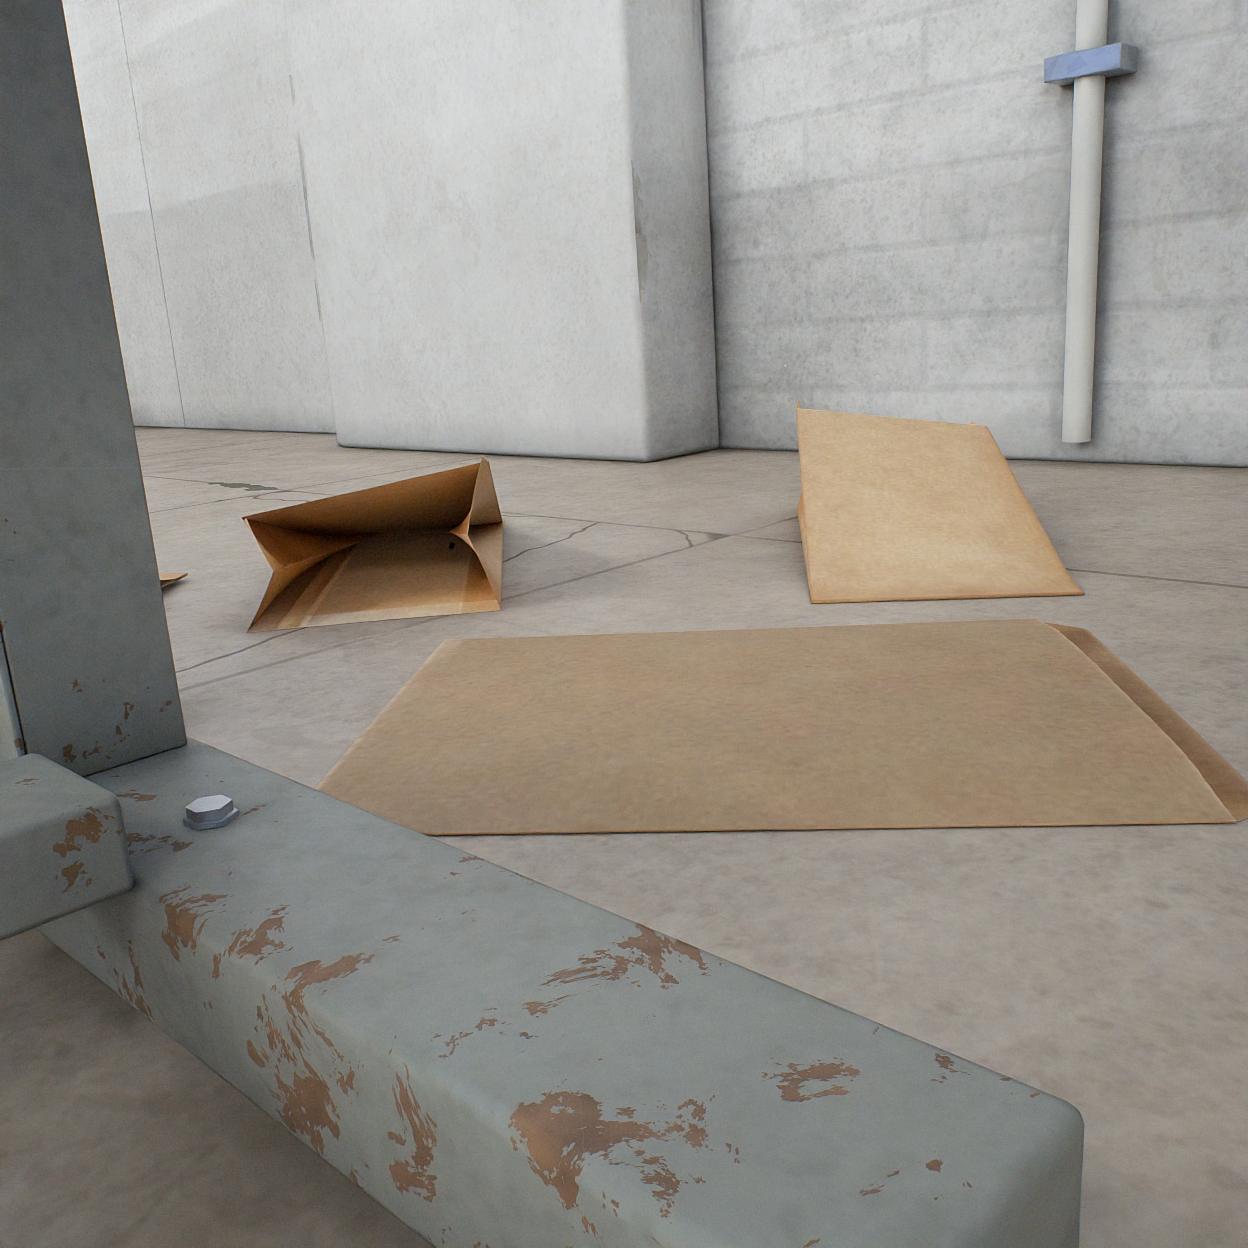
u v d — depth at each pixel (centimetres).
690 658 48.2
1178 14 86.3
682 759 37.4
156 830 24.7
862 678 44.1
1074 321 94.1
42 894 20.7
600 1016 17.1
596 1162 14.1
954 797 34.0
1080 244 92.5
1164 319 91.8
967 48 97.5
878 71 103.4
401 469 125.5
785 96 110.3
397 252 136.5
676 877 30.8
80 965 28.3
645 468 113.4
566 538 79.6
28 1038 25.4
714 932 27.9
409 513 74.5
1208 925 26.8
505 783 36.9
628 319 114.3
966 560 61.3
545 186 117.9
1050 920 27.5
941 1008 24.4
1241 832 31.2
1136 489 84.3
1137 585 57.5
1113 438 96.6
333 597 66.1
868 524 65.9
